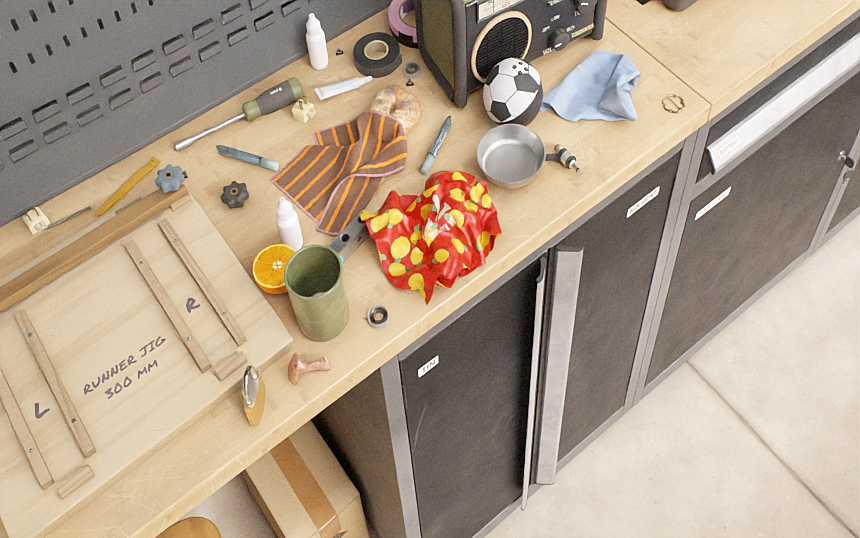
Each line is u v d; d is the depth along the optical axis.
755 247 2.006
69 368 1.172
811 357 2.233
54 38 1.221
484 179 1.342
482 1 1.299
